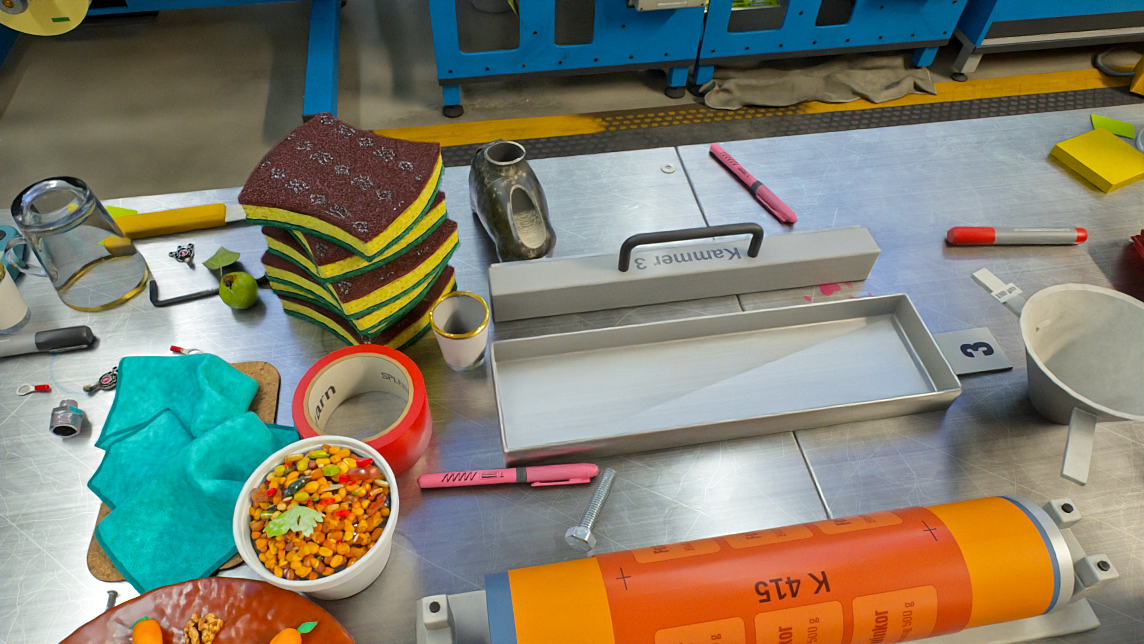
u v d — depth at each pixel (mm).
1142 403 573
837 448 595
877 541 457
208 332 660
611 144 2253
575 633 424
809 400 619
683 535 548
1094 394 616
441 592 520
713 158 819
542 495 567
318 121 608
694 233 635
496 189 671
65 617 506
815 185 793
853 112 2371
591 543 529
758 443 597
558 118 2333
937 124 863
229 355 645
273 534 456
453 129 2292
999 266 722
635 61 2277
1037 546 457
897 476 580
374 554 465
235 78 2455
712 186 790
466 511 558
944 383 617
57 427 589
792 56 2351
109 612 462
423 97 2401
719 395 622
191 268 708
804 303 690
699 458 588
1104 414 541
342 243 550
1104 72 2518
